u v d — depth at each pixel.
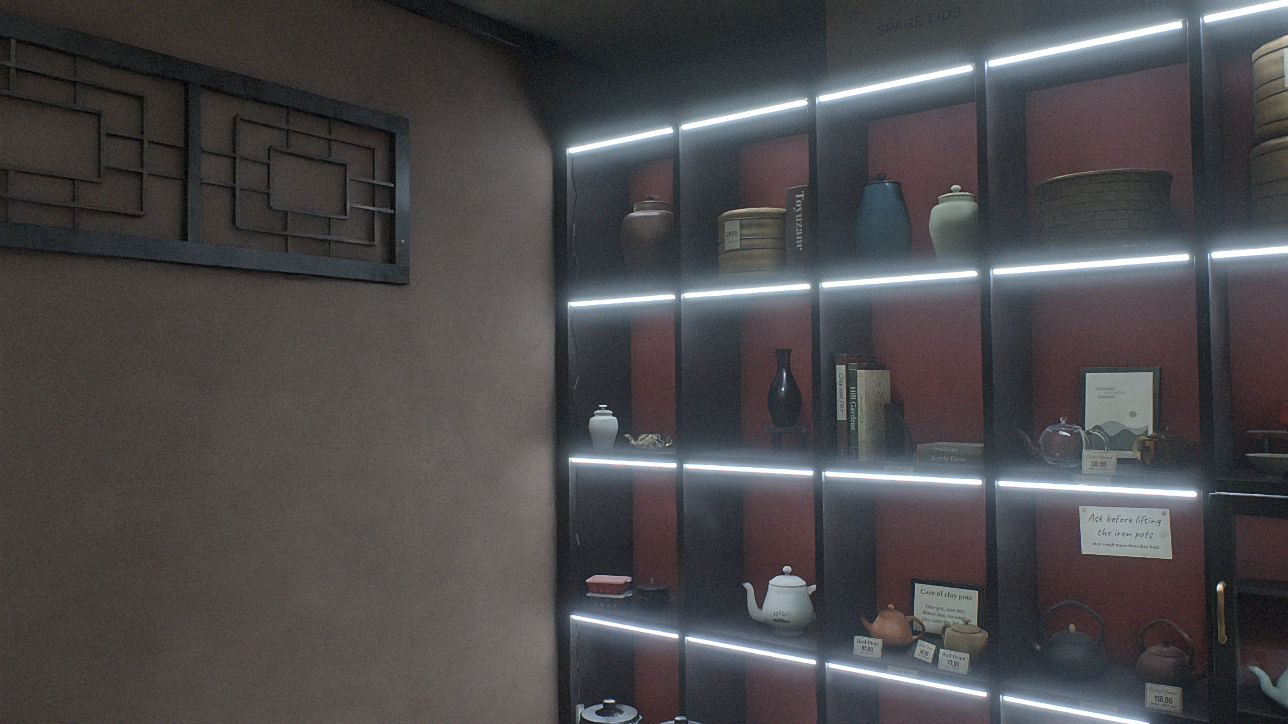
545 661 2.520
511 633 2.424
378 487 2.115
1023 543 2.007
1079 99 2.048
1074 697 1.775
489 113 2.418
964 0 1.949
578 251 2.605
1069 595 2.038
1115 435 1.958
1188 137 1.921
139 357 1.713
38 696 1.568
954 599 2.169
